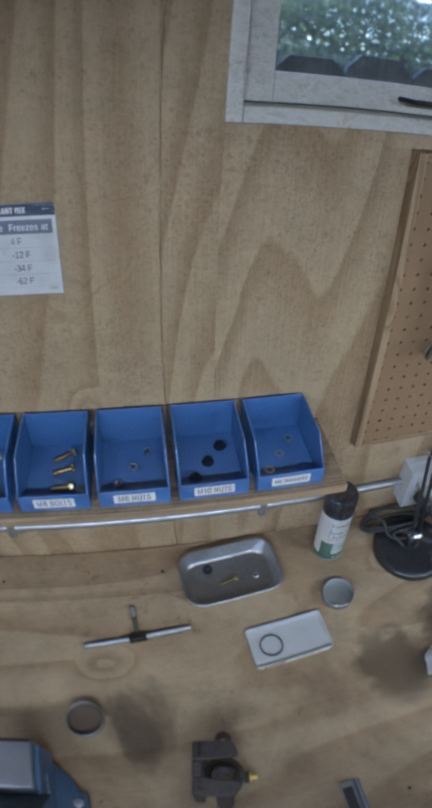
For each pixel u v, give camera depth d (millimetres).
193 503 698
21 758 467
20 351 675
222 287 713
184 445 795
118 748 596
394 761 613
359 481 1029
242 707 692
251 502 721
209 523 973
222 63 563
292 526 1052
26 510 635
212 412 803
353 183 686
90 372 724
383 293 794
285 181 659
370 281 776
